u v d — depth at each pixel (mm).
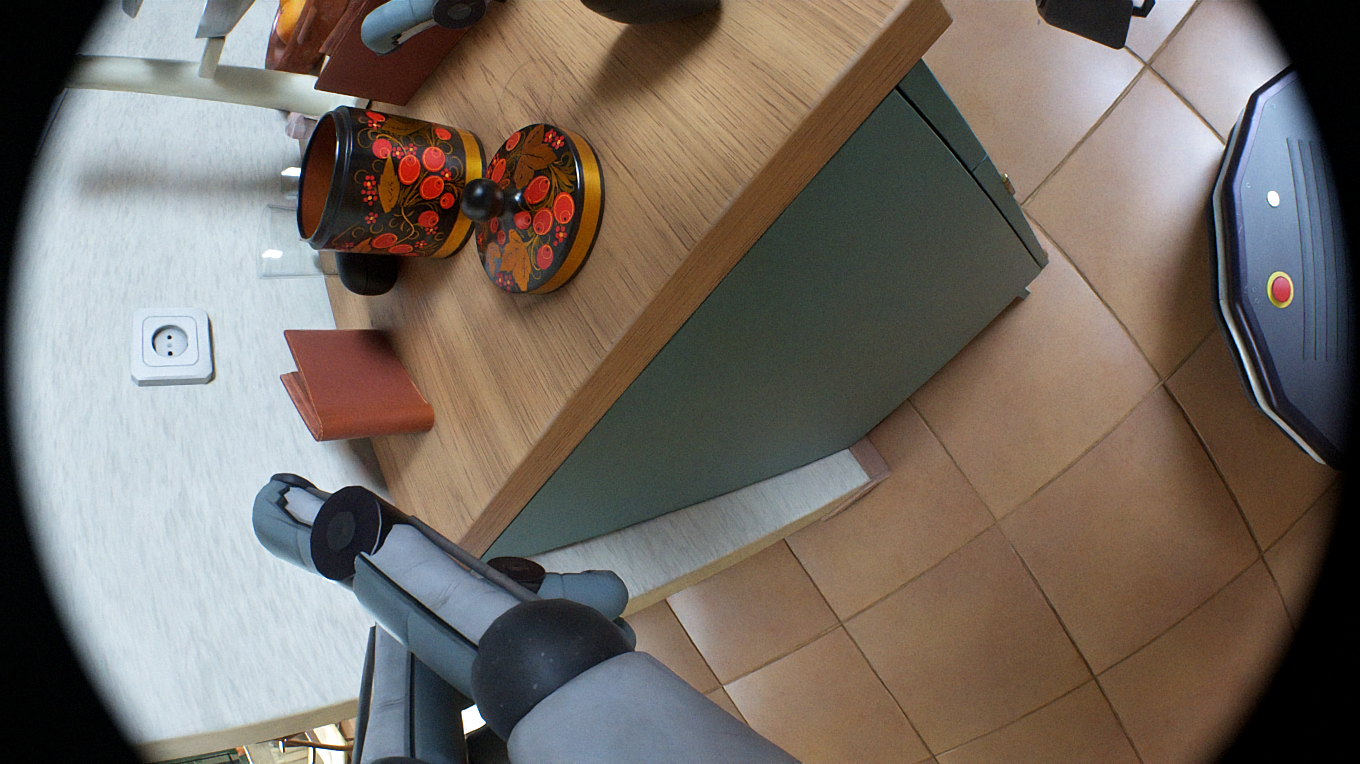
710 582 1372
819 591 1198
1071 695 837
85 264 353
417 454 419
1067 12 114
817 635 1199
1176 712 681
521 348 332
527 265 296
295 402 372
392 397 390
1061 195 881
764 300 341
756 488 813
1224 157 606
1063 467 893
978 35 943
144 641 240
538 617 67
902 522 1086
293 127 584
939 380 1043
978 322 820
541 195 286
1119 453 825
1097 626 824
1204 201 703
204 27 336
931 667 1031
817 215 293
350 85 386
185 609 280
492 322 350
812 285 361
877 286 430
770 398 506
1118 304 826
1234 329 574
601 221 290
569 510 458
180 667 250
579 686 58
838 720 1155
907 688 1060
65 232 344
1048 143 886
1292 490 588
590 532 547
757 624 1291
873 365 629
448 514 393
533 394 326
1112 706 778
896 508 1094
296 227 591
